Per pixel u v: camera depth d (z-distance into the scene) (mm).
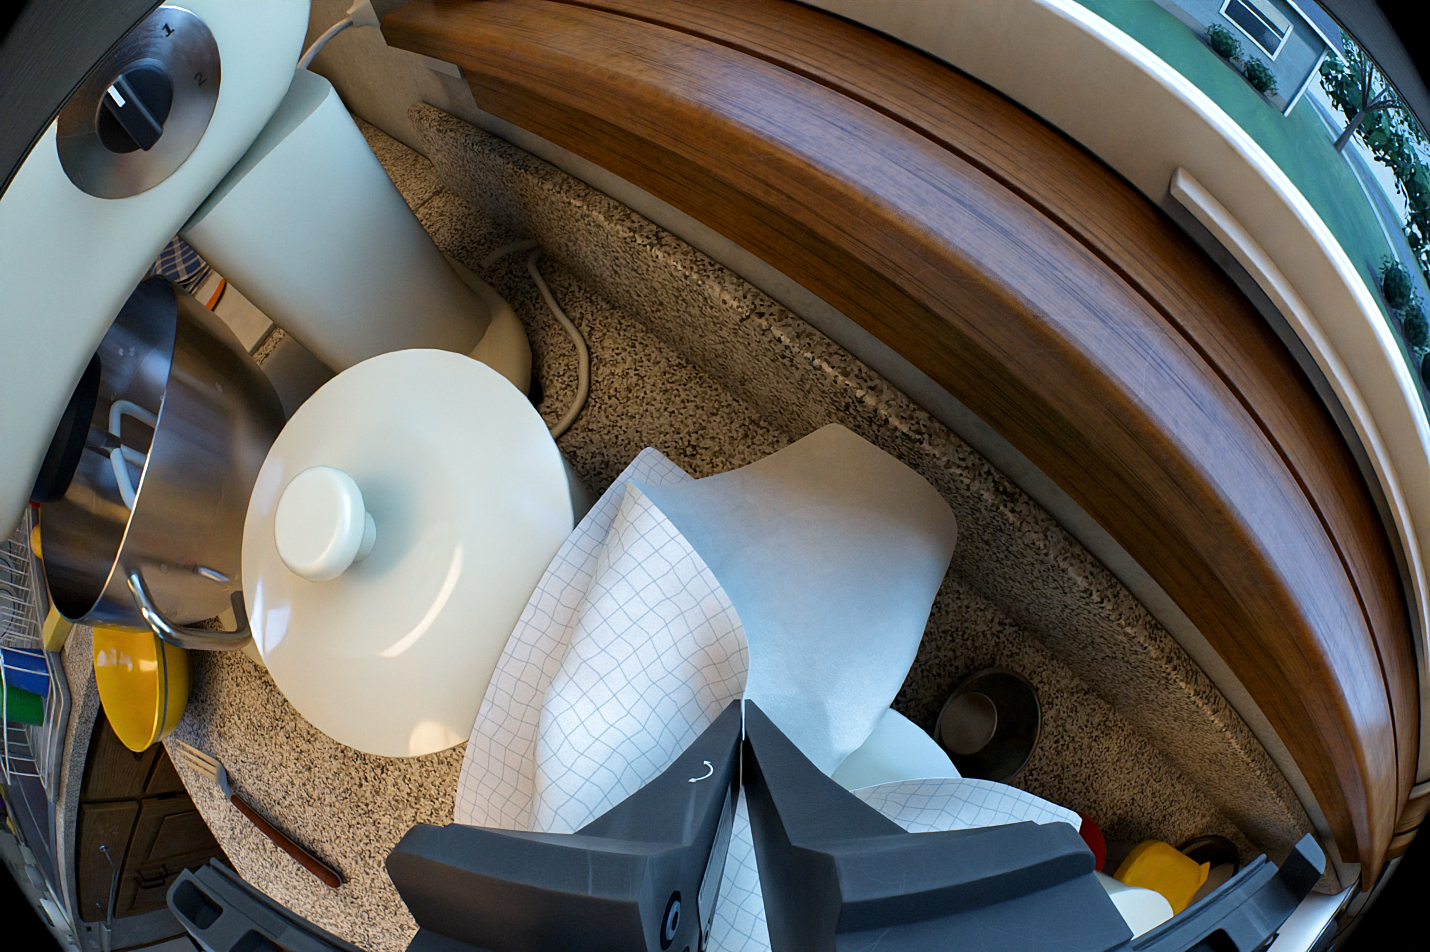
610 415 336
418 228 230
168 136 82
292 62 114
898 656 123
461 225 400
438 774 258
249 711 262
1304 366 90
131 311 175
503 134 297
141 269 104
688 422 333
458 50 160
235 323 373
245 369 201
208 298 390
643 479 171
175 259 400
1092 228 109
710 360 319
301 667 122
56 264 63
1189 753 203
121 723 192
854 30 142
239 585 201
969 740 260
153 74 57
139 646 252
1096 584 195
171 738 243
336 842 233
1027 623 270
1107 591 194
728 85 126
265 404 218
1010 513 210
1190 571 136
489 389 155
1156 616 189
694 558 119
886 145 116
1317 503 80
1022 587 243
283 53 105
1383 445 62
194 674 267
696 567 119
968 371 170
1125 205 114
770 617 138
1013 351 109
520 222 357
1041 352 102
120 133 59
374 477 138
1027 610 258
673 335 329
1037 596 237
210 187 116
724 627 115
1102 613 197
